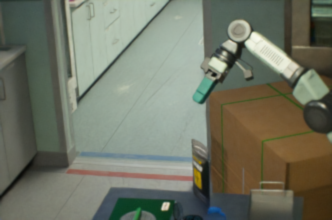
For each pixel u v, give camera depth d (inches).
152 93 233.85
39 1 168.61
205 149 91.19
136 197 96.51
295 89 73.42
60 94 176.91
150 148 192.93
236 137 127.20
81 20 221.85
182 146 193.01
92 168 183.06
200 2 356.59
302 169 108.76
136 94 233.79
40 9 169.36
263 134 118.21
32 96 179.11
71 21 213.76
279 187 111.53
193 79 244.86
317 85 72.82
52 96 177.74
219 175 140.25
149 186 171.96
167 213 90.53
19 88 171.81
